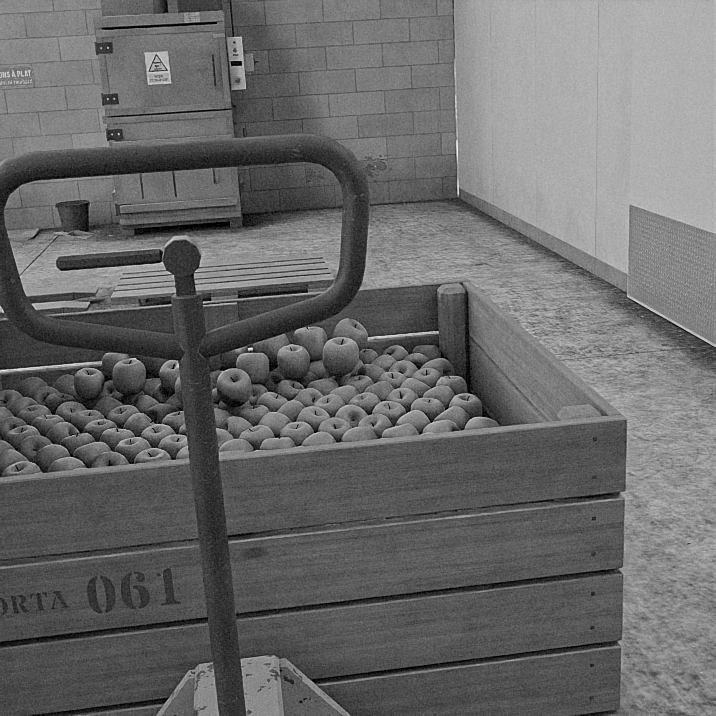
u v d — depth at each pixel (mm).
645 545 2651
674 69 4404
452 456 1439
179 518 1410
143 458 1781
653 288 4845
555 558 1509
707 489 2959
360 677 1530
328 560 1459
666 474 3078
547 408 1786
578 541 1506
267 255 6970
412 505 1453
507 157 7441
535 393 1854
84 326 1017
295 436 1863
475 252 6652
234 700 1154
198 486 1076
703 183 4231
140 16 7664
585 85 5690
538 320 4902
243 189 8159
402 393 2039
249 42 8561
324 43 8645
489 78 7742
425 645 1523
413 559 1477
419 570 1484
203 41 7733
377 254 6778
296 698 1452
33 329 1003
